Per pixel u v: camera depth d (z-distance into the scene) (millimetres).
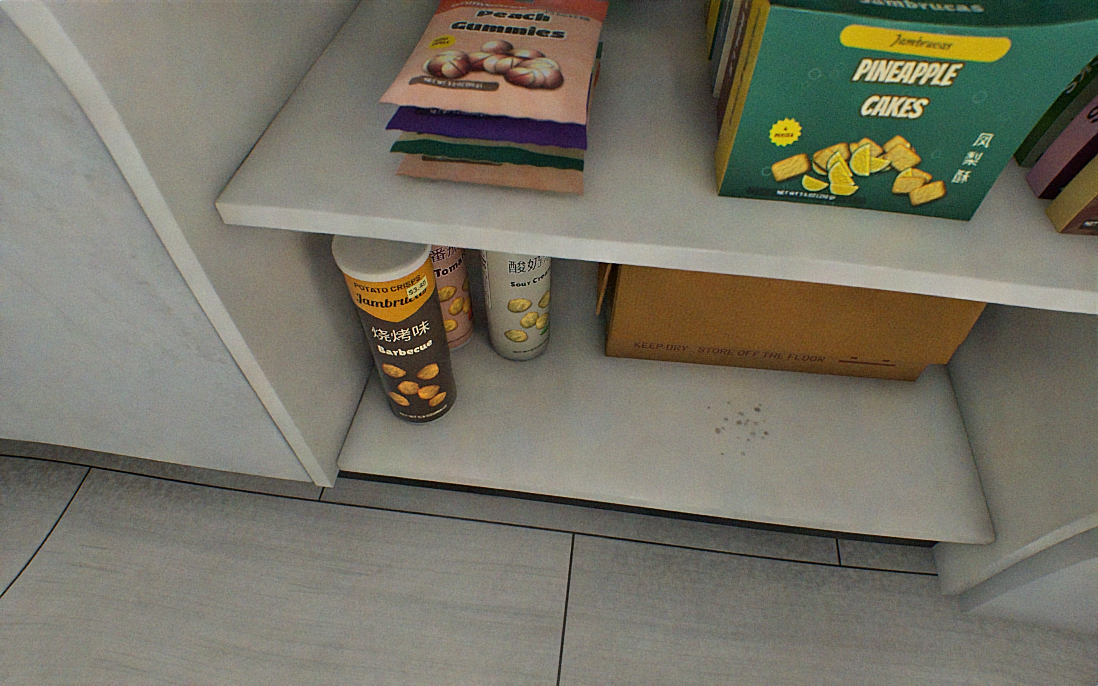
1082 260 371
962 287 364
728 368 715
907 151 356
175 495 732
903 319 607
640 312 630
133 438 605
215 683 609
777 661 634
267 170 407
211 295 405
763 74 332
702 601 671
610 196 397
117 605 651
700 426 667
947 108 332
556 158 379
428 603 664
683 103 465
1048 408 545
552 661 632
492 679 621
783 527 706
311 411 565
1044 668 632
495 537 709
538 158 379
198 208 373
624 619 658
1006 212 397
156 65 319
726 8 438
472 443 649
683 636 649
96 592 659
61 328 461
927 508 613
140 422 574
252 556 691
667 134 440
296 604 660
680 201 395
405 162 399
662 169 415
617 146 430
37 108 301
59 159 325
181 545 695
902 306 596
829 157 367
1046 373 552
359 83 474
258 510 724
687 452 648
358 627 648
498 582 679
